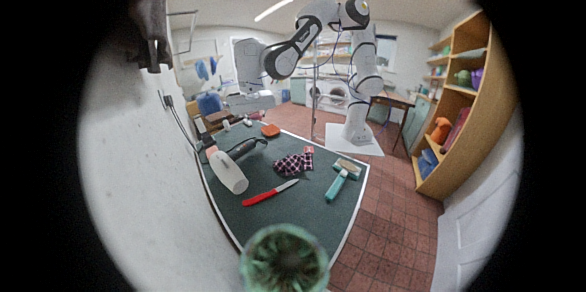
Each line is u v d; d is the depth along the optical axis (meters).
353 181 0.319
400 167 1.025
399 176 0.924
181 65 1.174
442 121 0.593
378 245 0.463
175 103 0.475
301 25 0.231
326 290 0.287
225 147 0.495
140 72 0.083
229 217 0.226
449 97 0.519
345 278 0.334
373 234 0.539
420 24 0.736
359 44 0.328
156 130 0.146
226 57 1.855
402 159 1.128
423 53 1.037
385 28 1.263
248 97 0.383
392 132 1.725
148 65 0.079
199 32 1.129
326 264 0.073
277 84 3.393
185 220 0.104
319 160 0.410
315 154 0.440
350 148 0.543
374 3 0.793
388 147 1.362
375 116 1.949
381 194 0.801
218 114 0.785
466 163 0.302
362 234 0.559
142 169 0.064
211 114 0.799
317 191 0.300
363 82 0.381
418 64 1.224
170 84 0.440
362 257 0.425
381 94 1.103
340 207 0.253
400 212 0.615
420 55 1.103
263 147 0.490
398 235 0.471
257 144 0.511
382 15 1.036
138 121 0.079
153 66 0.113
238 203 0.264
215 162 0.304
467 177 0.294
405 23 0.938
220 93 2.102
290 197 0.287
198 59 1.225
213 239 0.137
